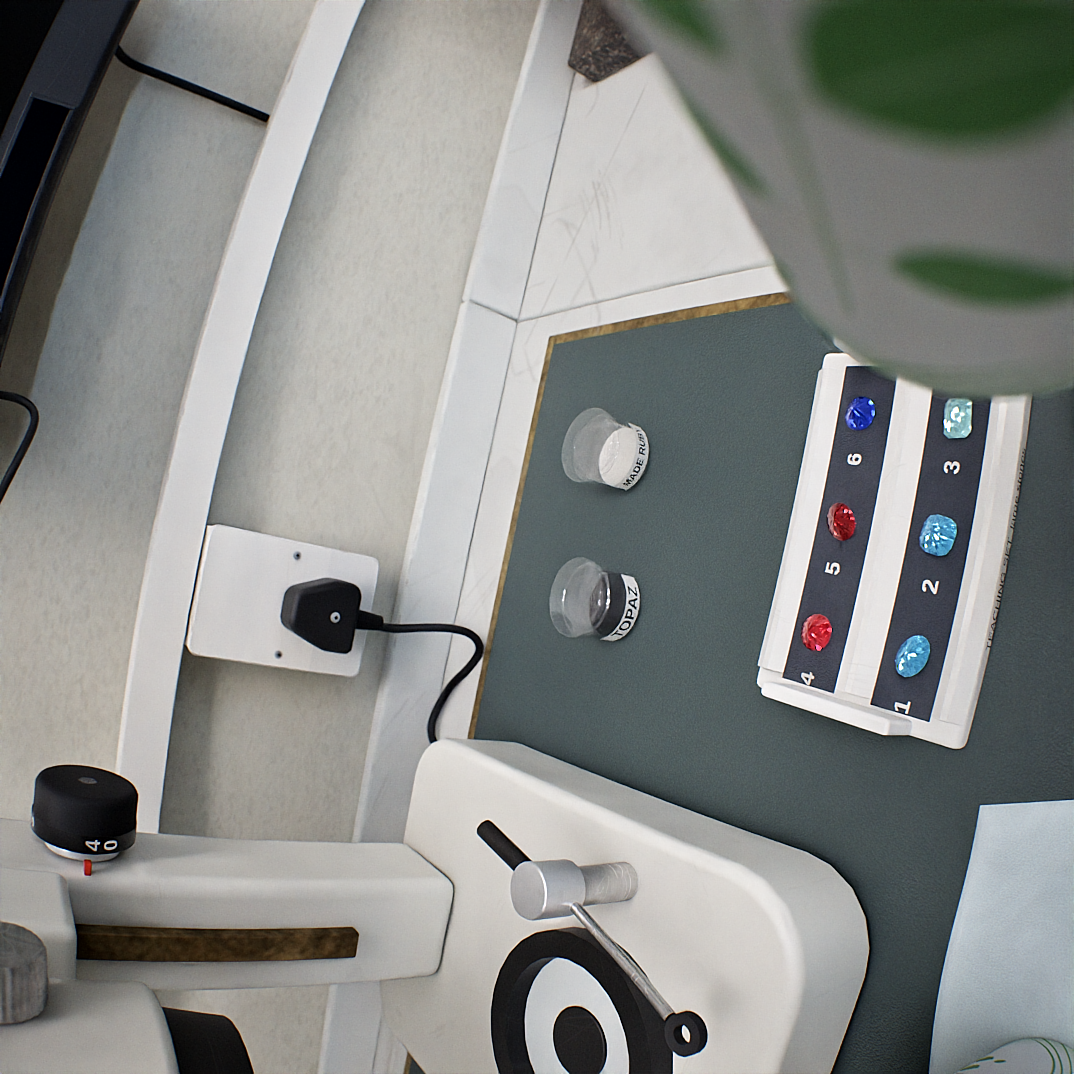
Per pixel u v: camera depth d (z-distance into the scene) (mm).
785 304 369
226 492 465
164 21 401
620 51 502
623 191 494
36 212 311
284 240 471
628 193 489
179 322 437
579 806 331
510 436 543
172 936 289
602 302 490
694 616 381
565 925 319
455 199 541
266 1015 494
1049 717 235
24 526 392
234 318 437
